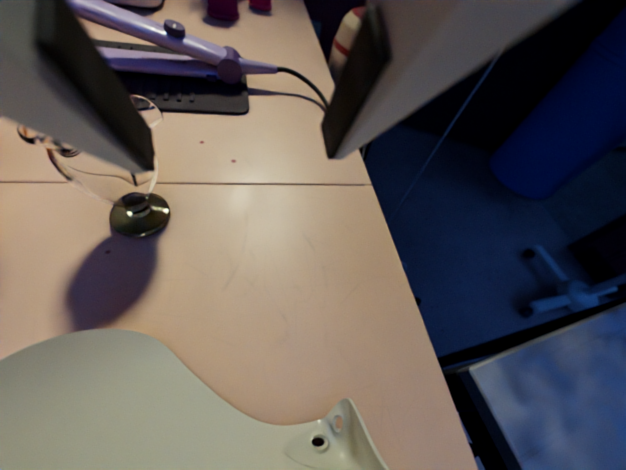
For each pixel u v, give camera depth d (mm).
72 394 93
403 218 1411
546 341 210
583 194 1863
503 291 1259
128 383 110
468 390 190
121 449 92
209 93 263
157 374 121
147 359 122
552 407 182
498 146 1975
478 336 1104
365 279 180
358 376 145
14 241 152
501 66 1545
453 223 1459
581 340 216
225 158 221
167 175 199
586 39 1378
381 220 213
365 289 175
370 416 135
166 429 105
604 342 219
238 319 150
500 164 1750
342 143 63
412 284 1188
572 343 213
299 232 192
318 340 152
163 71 251
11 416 76
